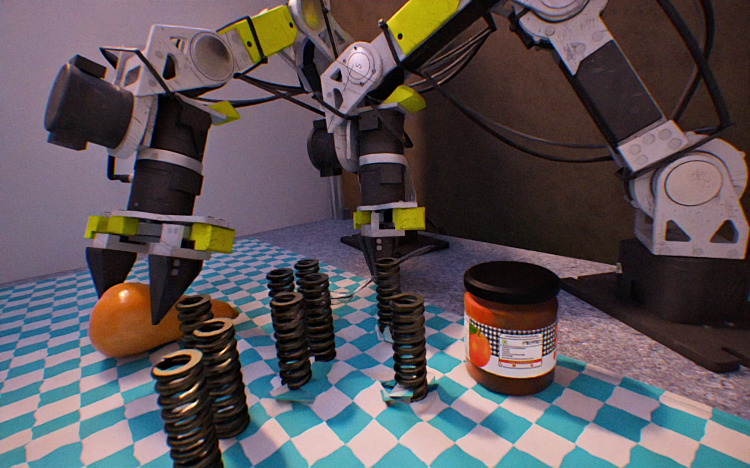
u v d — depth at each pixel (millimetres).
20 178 575
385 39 379
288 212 886
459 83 931
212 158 757
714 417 219
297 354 257
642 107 303
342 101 426
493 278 250
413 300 250
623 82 304
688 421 218
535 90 793
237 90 771
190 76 327
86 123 286
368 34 1138
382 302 342
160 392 175
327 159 449
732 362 258
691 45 276
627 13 648
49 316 434
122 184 662
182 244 313
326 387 266
